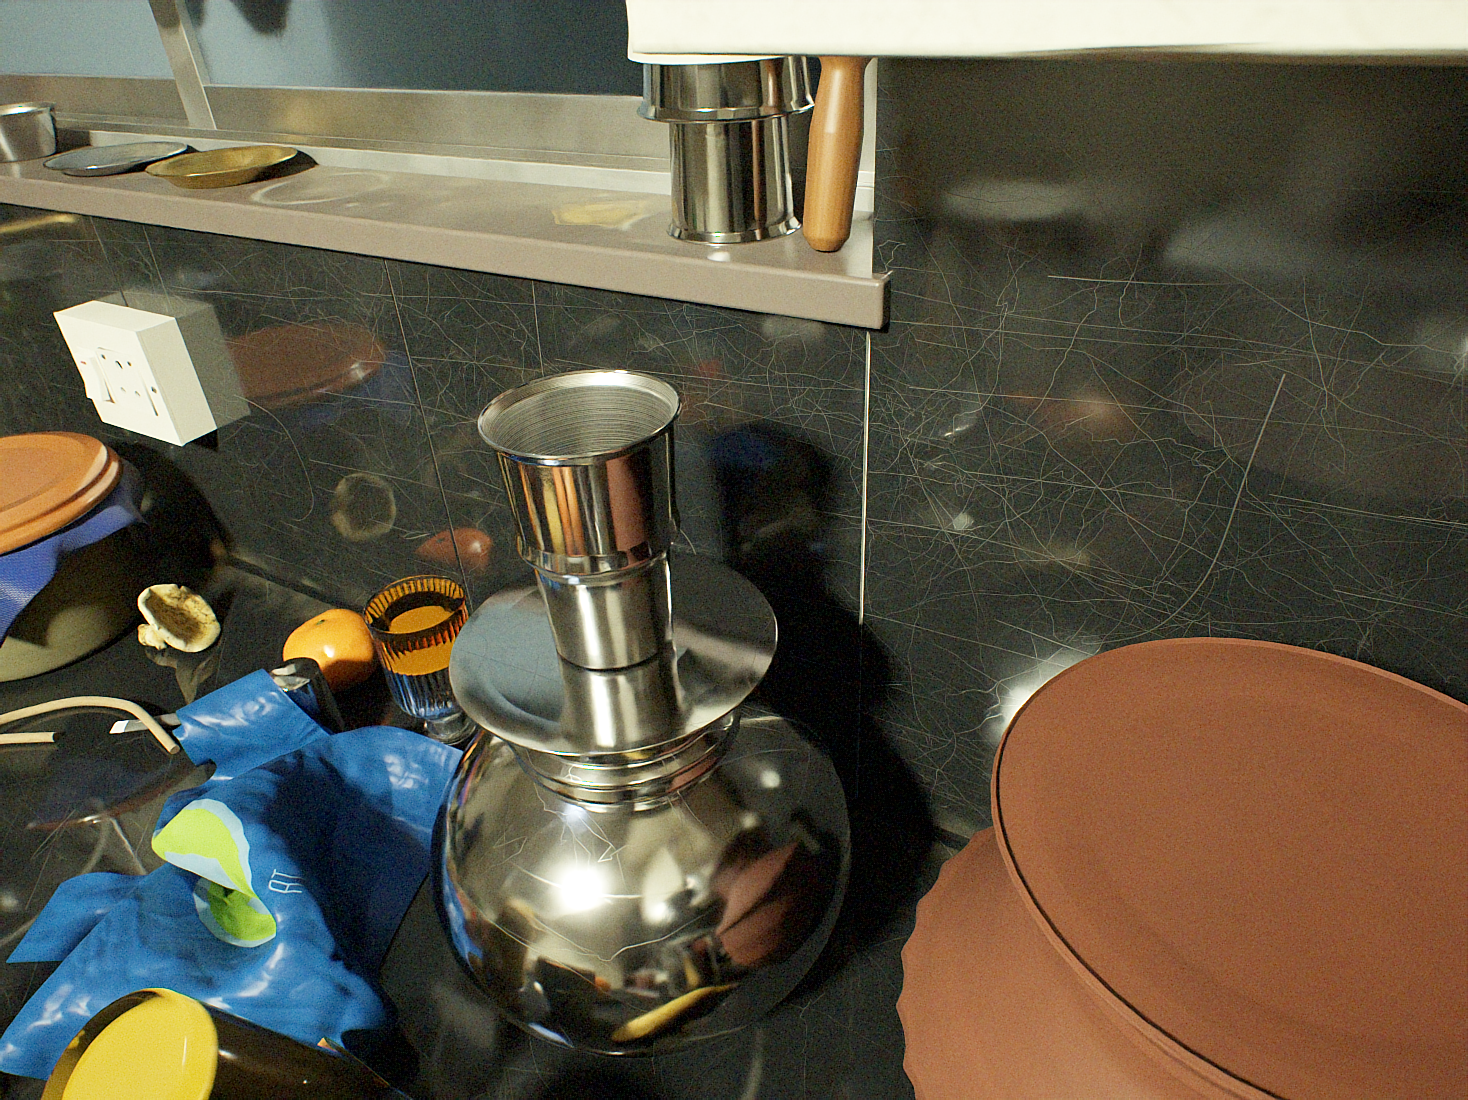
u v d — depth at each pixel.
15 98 0.900
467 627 0.423
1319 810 0.281
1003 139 0.359
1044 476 0.419
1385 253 0.317
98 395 0.752
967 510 0.448
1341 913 0.252
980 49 0.200
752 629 0.410
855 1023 0.476
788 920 0.405
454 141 0.622
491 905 0.400
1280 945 0.246
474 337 0.560
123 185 0.667
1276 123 0.314
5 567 0.670
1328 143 0.310
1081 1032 0.283
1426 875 0.260
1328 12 0.167
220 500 0.824
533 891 0.392
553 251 0.485
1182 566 0.407
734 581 0.441
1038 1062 0.289
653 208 0.529
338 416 0.671
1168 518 0.400
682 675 0.386
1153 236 0.350
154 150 0.756
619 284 0.474
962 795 0.543
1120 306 0.368
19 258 0.792
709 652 0.398
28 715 0.702
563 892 0.388
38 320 0.830
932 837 0.569
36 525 0.681
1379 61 0.170
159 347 0.712
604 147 0.567
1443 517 0.347
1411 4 0.161
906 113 0.372
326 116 0.670
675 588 0.437
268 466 0.754
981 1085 0.300
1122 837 0.277
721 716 0.367
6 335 0.876
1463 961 0.239
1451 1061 0.218
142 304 0.730
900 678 0.523
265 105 0.696
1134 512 0.406
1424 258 0.312
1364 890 0.258
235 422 0.746
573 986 0.386
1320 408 0.350
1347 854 0.268
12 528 0.672
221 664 0.746
